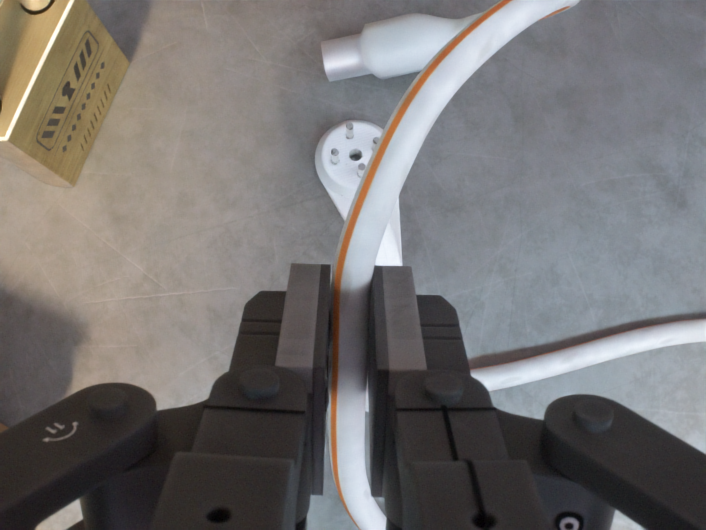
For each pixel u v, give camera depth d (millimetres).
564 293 238
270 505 78
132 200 242
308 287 136
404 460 94
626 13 250
